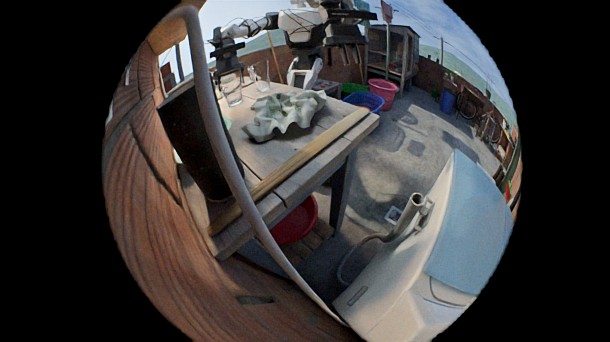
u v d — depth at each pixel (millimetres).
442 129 1789
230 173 55
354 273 807
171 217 144
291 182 288
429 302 87
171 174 255
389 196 1162
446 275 131
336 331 265
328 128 390
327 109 456
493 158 1318
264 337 80
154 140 208
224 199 261
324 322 327
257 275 374
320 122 410
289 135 378
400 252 312
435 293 106
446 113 2154
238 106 524
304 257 764
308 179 291
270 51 1255
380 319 108
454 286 104
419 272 142
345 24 280
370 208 1111
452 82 1918
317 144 339
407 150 1496
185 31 273
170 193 205
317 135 372
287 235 848
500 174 729
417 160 1396
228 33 372
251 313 130
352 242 953
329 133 362
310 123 407
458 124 1951
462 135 1720
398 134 1678
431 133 1707
